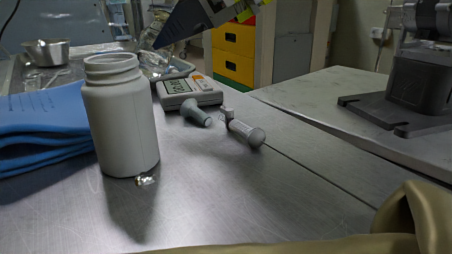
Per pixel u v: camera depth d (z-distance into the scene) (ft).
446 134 1.113
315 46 6.277
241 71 6.274
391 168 0.700
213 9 0.701
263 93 1.600
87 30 3.441
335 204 0.588
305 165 0.721
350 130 1.163
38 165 0.723
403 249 0.415
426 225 0.385
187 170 0.712
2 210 0.593
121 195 0.629
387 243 0.422
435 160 0.949
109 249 0.496
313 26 6.075
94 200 0.615
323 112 1.338
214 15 0.704
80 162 0.756
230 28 6.223
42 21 3.174
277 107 1.425
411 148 1.023
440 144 1.044
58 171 0.719
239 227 0.537
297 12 5.843
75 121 0.802
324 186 0.642
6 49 3.098
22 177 0.699
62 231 0.536
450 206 0.407
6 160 0.696
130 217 0.567
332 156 0.756
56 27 3.264
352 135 1.137
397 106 1.301
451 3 1.008
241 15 0.852
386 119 1.176
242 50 6.042
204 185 0.656
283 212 0.570
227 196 0.619
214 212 0.575
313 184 0.650
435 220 0.382
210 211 0.578
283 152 0.781
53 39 1.857
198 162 0.745
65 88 1.033
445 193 0.439
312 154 0.768
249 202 0.600
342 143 0.819
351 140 1.147
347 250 0.418
